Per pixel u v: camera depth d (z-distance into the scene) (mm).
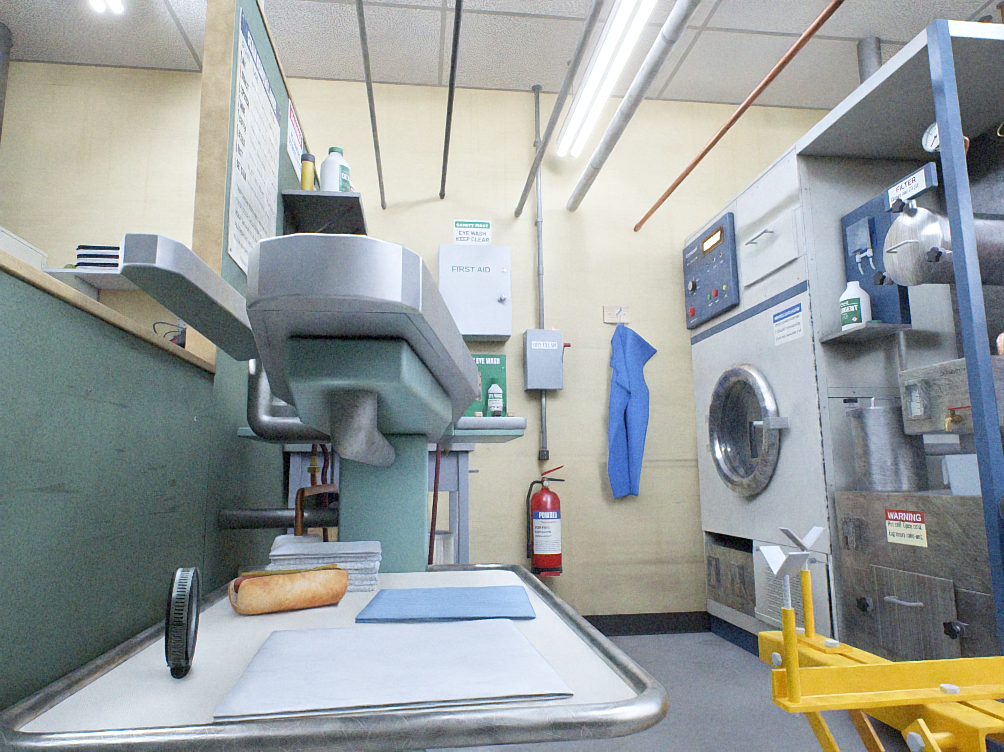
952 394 1859
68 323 790
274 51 1876
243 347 1224
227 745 410
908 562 1953
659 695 474
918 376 1985
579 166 3559
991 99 2157
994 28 1859
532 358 3248
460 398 1002
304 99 3429
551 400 3344
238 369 1539
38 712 469
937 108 1831
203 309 946
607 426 3359
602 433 3350
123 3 2818
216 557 1381
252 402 1304
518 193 3493
